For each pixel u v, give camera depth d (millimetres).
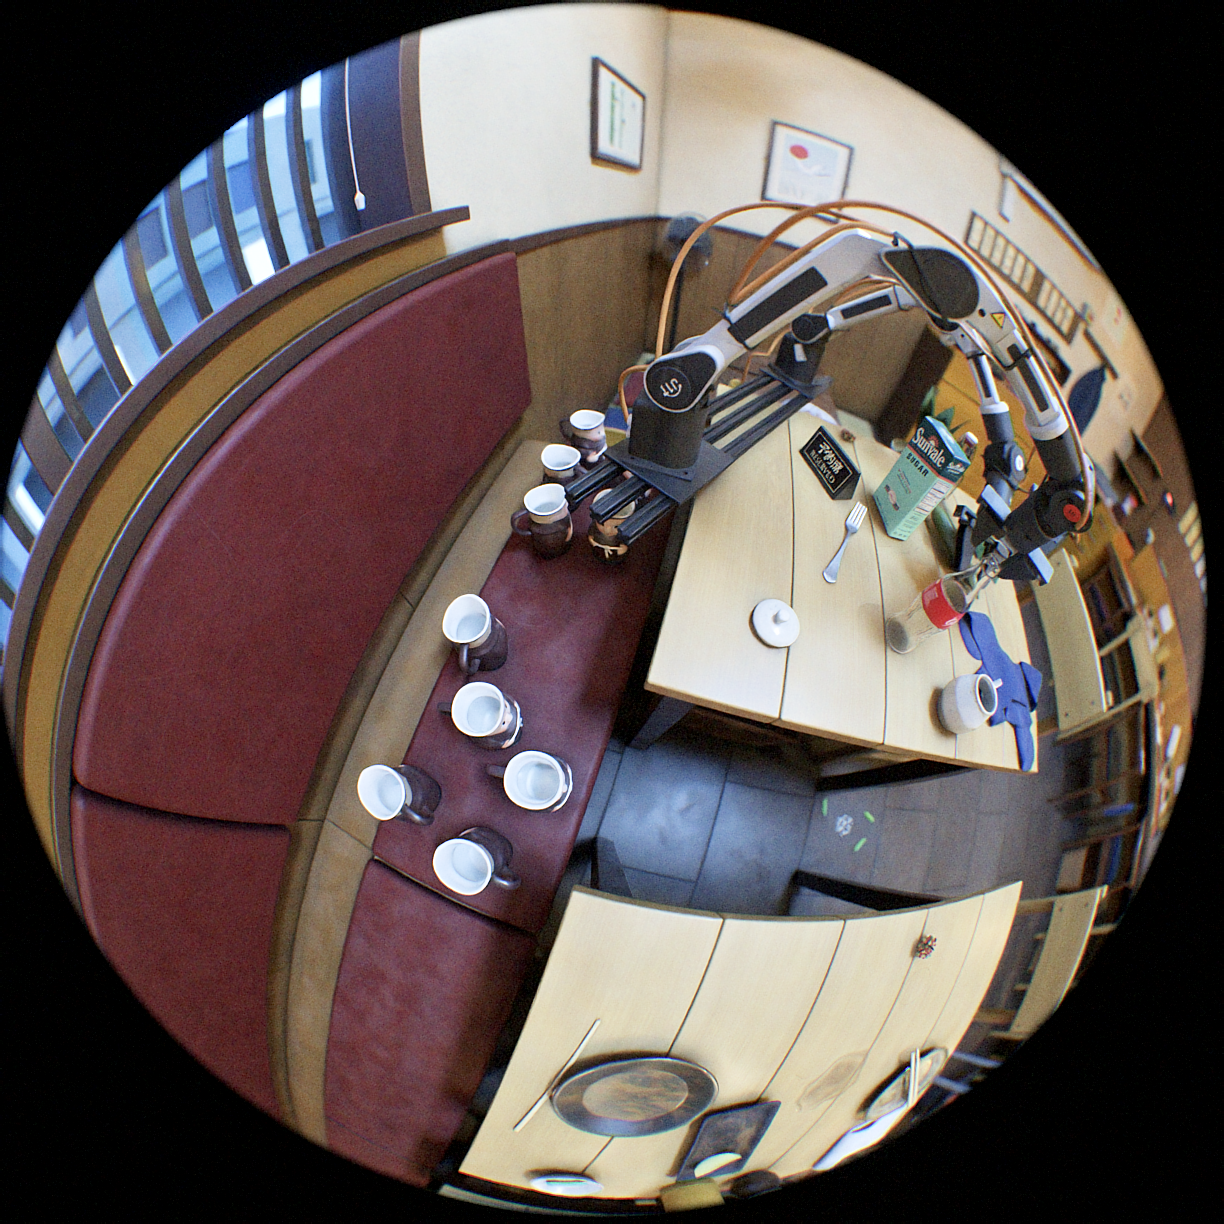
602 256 925
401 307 339
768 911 738
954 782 853
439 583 738
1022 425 906
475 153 261
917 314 1080
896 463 412
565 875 807
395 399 414
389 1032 270
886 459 541
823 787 859
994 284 70
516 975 376
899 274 126
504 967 382
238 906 222
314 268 184
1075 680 300
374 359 344
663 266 1491
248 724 297
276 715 345
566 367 1050
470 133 213
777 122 441
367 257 269
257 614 300
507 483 874
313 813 472
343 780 540
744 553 418
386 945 374
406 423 456
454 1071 242
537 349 829
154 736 158
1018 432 955
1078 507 122
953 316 120
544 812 460
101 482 84
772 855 819
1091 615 783
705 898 771
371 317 311
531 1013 191
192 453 176
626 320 1473
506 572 708
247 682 295
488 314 515
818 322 460
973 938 160
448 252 390
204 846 197
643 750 971
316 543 369
